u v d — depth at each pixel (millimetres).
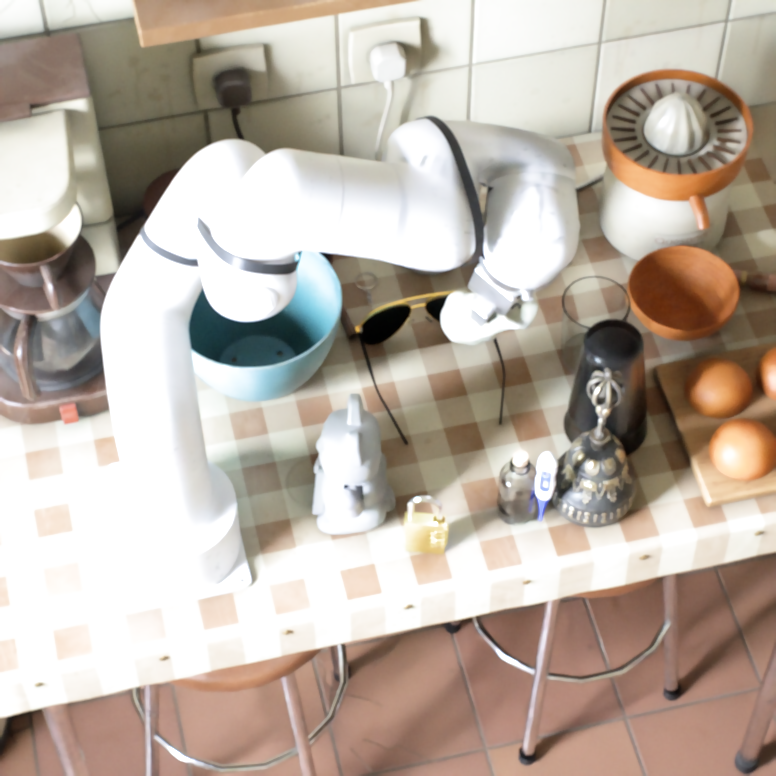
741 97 2296
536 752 2637
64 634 1886
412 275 2151
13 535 1953
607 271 2154
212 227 1597
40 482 1991
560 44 2152
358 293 2136
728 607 2769
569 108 2241
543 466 1865
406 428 2029
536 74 2183
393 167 1572
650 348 2091
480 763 2627
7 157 1844
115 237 2055
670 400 2033
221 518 1876
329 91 2128
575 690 2692
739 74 2262
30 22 1948
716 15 2175
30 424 2026
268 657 1937
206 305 2061
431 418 2037
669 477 1992
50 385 2010
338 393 2056
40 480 1992
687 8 2155
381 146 2217
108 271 2093
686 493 1981
